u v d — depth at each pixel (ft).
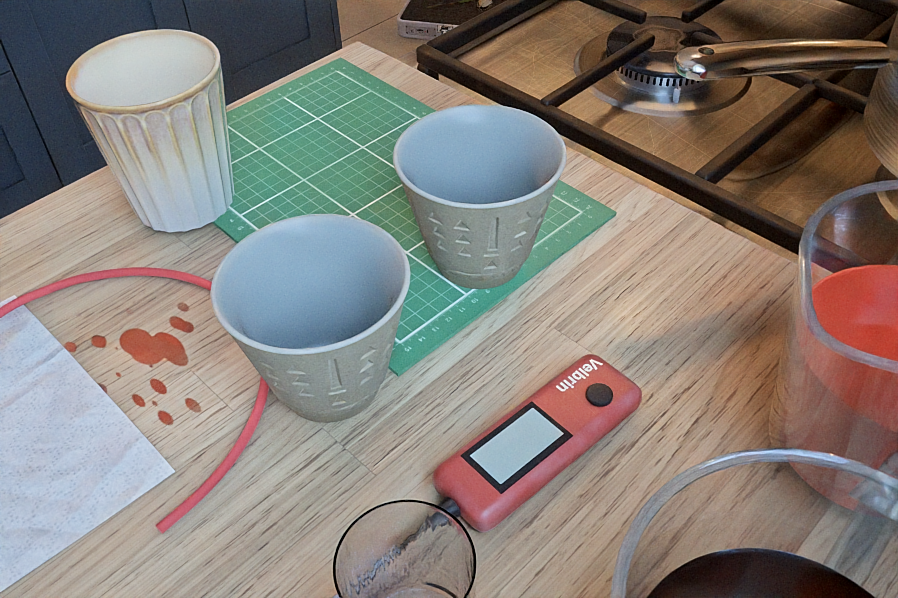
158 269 1.624
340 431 1.368
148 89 1.703
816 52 1.455
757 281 1.577
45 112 5.546
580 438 1.283
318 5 6.731
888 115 1.748
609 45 2.317
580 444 1.282
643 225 1.697
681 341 1.480
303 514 1.264
